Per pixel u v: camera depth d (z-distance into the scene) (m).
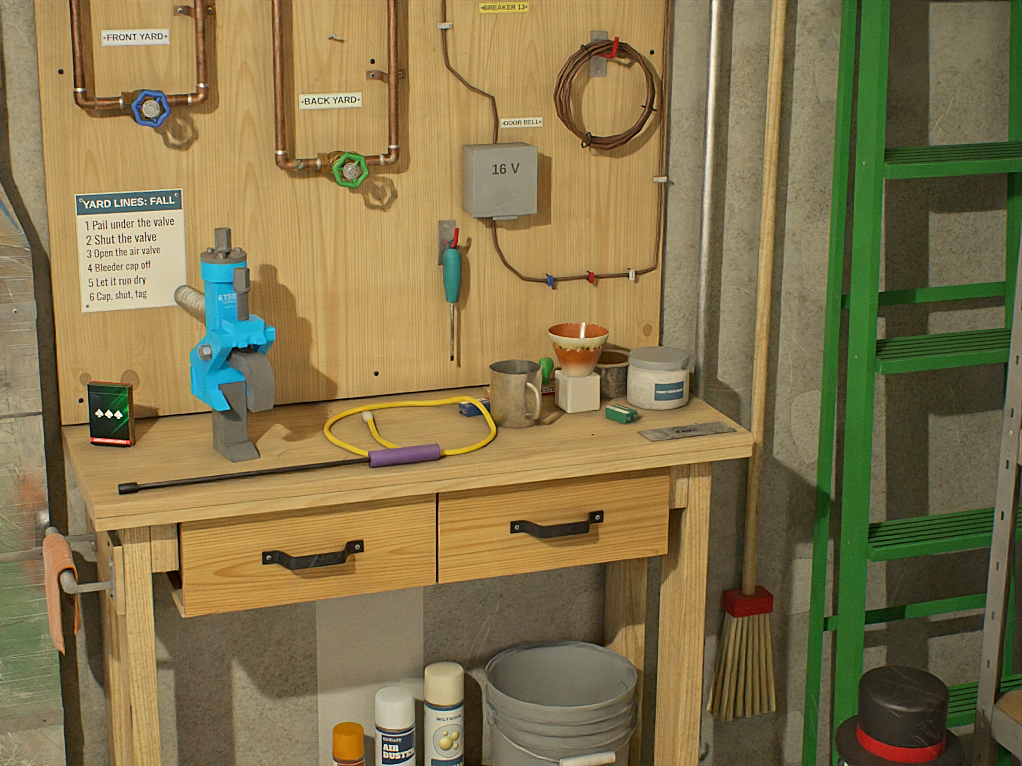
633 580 3.034
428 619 3.025
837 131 2.988
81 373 2.691
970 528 3.073
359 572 2.591
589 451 2.630
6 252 2.535
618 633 3.082
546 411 2.807
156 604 2.853
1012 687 3.190
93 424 2.620
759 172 3.003
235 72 2.644
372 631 2.995
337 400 2.849
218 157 2.671
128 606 2.506
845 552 3.039
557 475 2.622
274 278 2.751
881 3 2.835
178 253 2.689
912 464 3.274
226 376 2.564
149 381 2.730
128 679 2.552
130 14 2.571
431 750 3.002
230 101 2.654
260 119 2.676
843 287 3.120
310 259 2.762
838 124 2.984
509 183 2.778
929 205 3.133
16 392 2.595
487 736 3.128
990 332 3.065
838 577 3.288
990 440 3.318
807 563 3.255
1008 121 3.104
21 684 2.721
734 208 3.006
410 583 2.624
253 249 2.727
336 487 2.508
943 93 3.080
